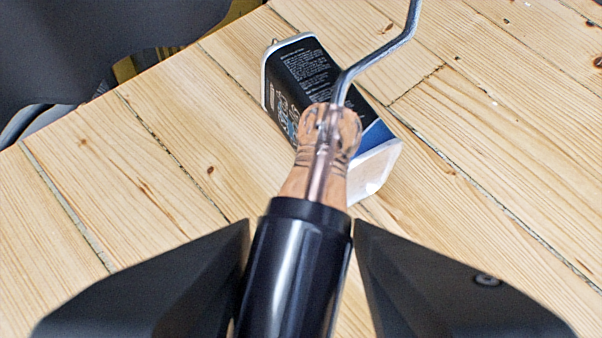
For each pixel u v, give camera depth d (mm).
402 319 114
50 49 312
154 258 102
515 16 442
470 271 94
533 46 424
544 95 396
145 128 357
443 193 344
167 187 333
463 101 388
